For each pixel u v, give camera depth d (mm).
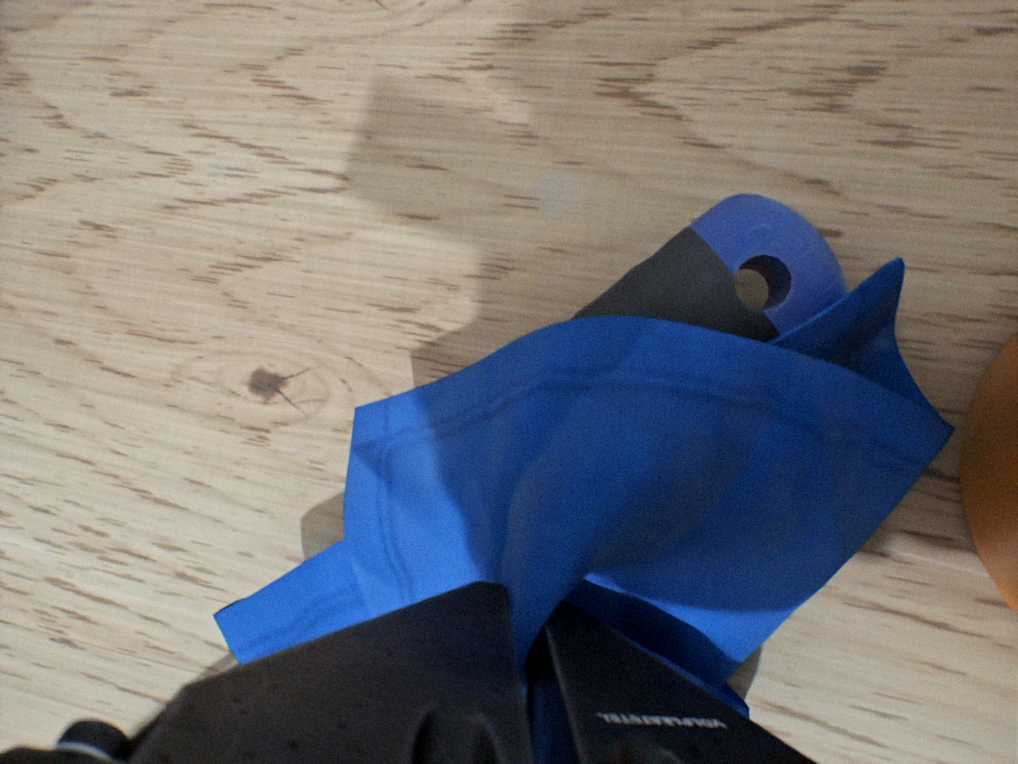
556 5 192
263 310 196
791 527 134
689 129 180
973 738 151
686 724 88
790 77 177
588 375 119
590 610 147
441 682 86
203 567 190
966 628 154
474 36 195
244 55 208
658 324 123
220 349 197
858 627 158
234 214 202
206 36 212
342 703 77
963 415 160
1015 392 132
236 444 192
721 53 181
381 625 97
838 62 175
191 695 72
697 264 141
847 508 139
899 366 159
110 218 210
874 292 137
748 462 122
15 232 215
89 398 203
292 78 204
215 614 159
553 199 185
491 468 130
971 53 170
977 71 169
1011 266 162
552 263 182
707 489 119
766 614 147
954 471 159
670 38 184
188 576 190
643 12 187
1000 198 164
